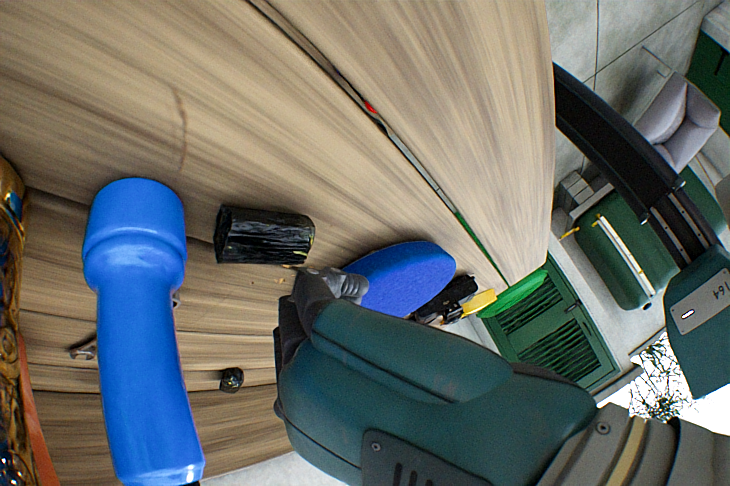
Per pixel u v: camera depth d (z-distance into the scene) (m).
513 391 0.064
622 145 0.490
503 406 0.062
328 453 0.088
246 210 0.131
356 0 0.078
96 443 0.207
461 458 0.060
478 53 0.114
